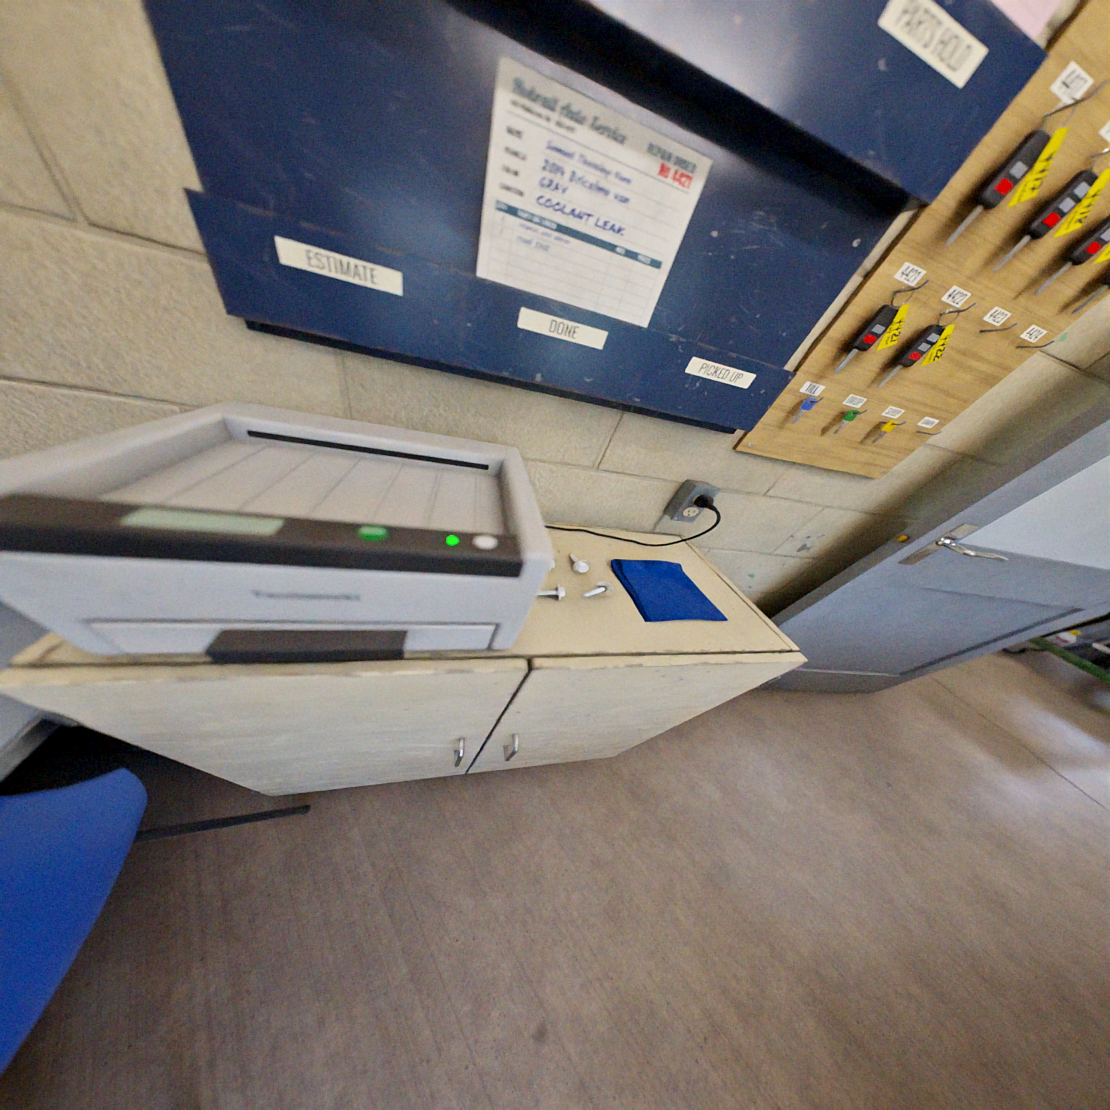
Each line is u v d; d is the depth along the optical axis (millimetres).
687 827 922
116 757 786
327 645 274
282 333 396
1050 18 301
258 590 239
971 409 628
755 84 283
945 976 775
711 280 413
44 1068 480
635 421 553
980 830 1101
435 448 418
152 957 574
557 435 553
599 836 860
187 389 431
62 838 278
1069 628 2222
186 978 564
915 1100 620
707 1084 586
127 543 193
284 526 224
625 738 777
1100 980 832
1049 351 556
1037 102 330
